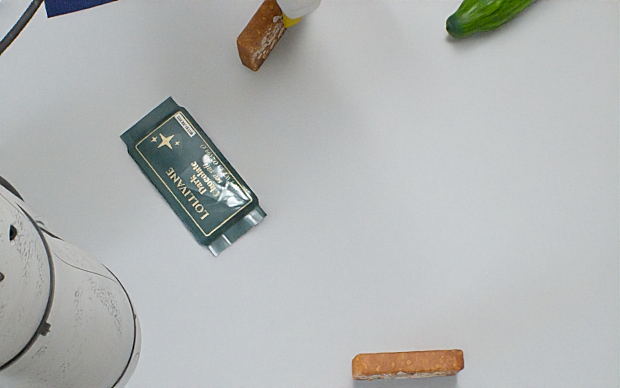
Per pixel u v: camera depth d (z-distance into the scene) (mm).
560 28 1070
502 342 1028
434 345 1027
